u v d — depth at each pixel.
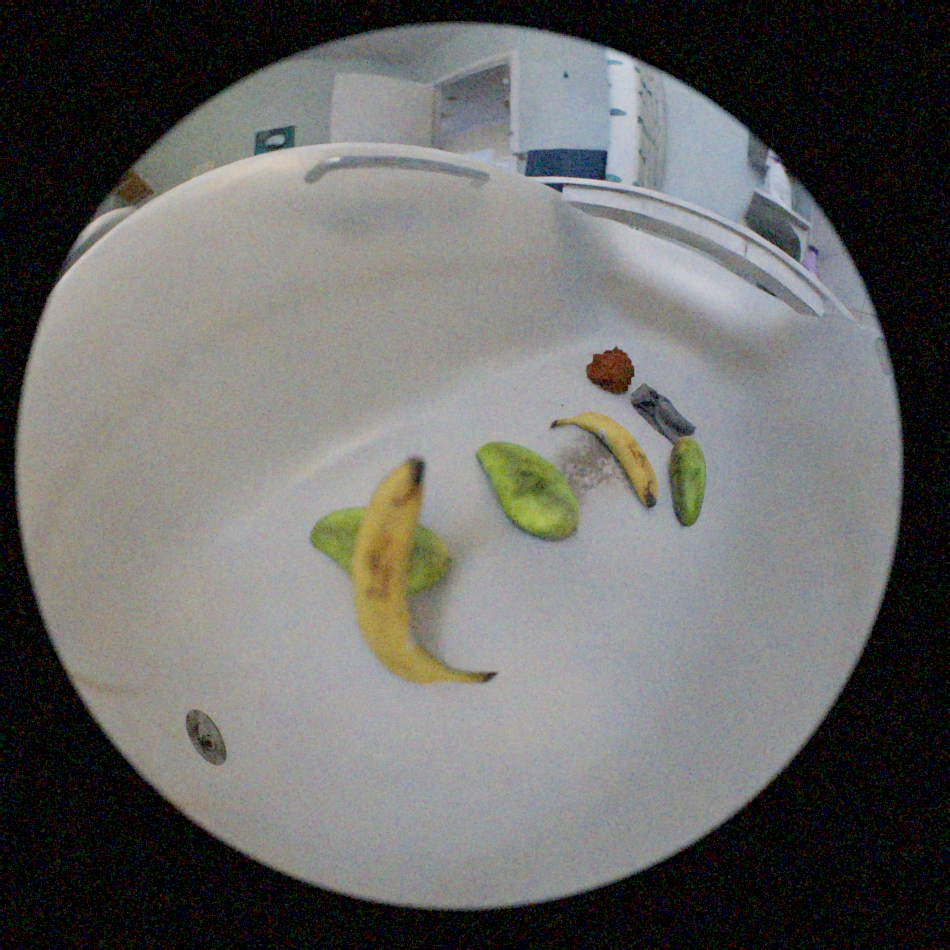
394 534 0.144
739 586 0.139
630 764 0.072
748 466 0.241
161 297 0.082
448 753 0.117
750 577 0.129
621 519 0.267
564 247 0.389
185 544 0.196
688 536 0.244
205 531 0.218
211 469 0.209
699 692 0.089
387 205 0.182
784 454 0.150
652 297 0.483
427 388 0.384
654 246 0.393
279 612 0.188
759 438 0.232
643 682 0.142
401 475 0.146
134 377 0.094
